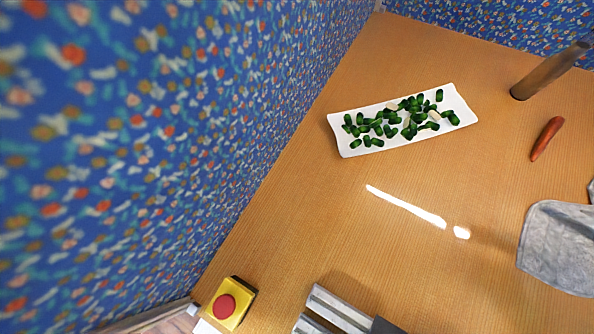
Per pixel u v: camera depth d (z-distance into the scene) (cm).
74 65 14.0
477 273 44.4
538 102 59.1
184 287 41.6
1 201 13.8
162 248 30.4
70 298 21.2
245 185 45.7
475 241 46.6
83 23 13.6
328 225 49.1
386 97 61.7
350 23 59.7
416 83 63.1
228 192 40.3
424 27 71.7
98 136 17.1
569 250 44.4
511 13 60.2
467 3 63.0
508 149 54.3
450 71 64.3
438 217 48.8
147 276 30.2
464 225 47.9
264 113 39.2
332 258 46.5
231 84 28.0
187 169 27.8
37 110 13.5
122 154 19.4
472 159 53.7
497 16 62.2
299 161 55.3
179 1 18.0
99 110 16.4
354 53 68.6
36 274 17.5
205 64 23.1
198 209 34.0
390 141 55.3
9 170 13.5
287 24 33.2
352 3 54.2
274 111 42.4
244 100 32.1
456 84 62.4
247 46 27.5
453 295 43.1
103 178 18.9
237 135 34.5
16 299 17.0
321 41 47.6
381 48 68.9
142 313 32.6
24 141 13.5
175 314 39.1
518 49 66.3
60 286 19.7
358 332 38.1
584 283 41.4
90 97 15.5
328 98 62.4
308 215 50.1
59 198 16.6
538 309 41.7
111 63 15.7
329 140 57.3
